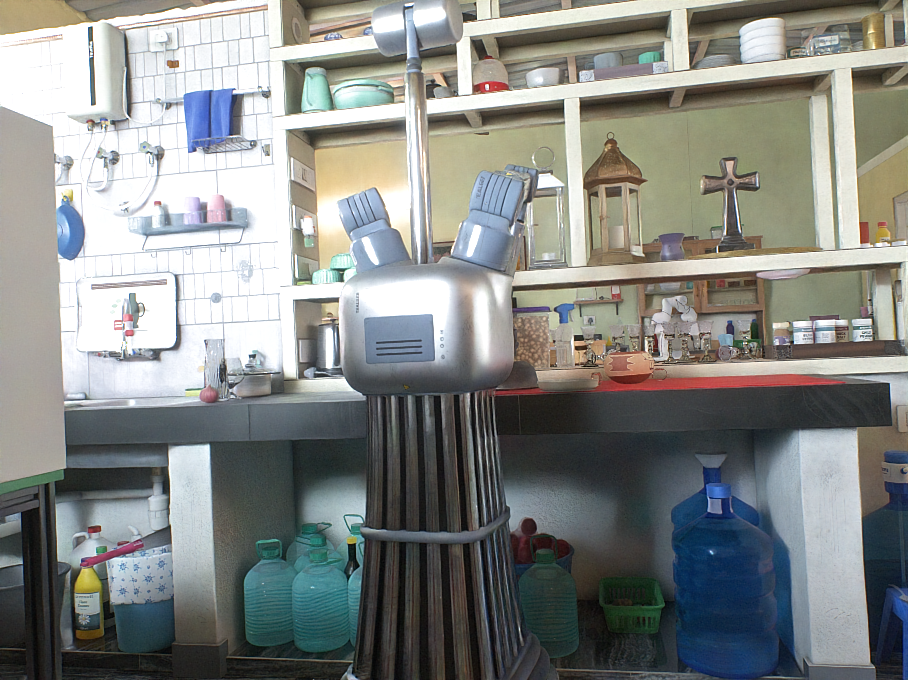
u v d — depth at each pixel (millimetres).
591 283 2819
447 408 1604
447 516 1588
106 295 2962
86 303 2977
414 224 1721
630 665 2052
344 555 2774
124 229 2954
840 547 1886
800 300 7287
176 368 2909
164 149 2923
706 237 7459
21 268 1209
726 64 2517
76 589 2447
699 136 7475
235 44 2866
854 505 1880
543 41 2844
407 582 1600
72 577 2763
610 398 1968
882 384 1841
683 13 2507
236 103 2864
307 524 2702
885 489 2272
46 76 3025
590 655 2130
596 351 5891
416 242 1719
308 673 2186
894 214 6352
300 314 2826
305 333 2866
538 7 5852
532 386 2212
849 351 2418
